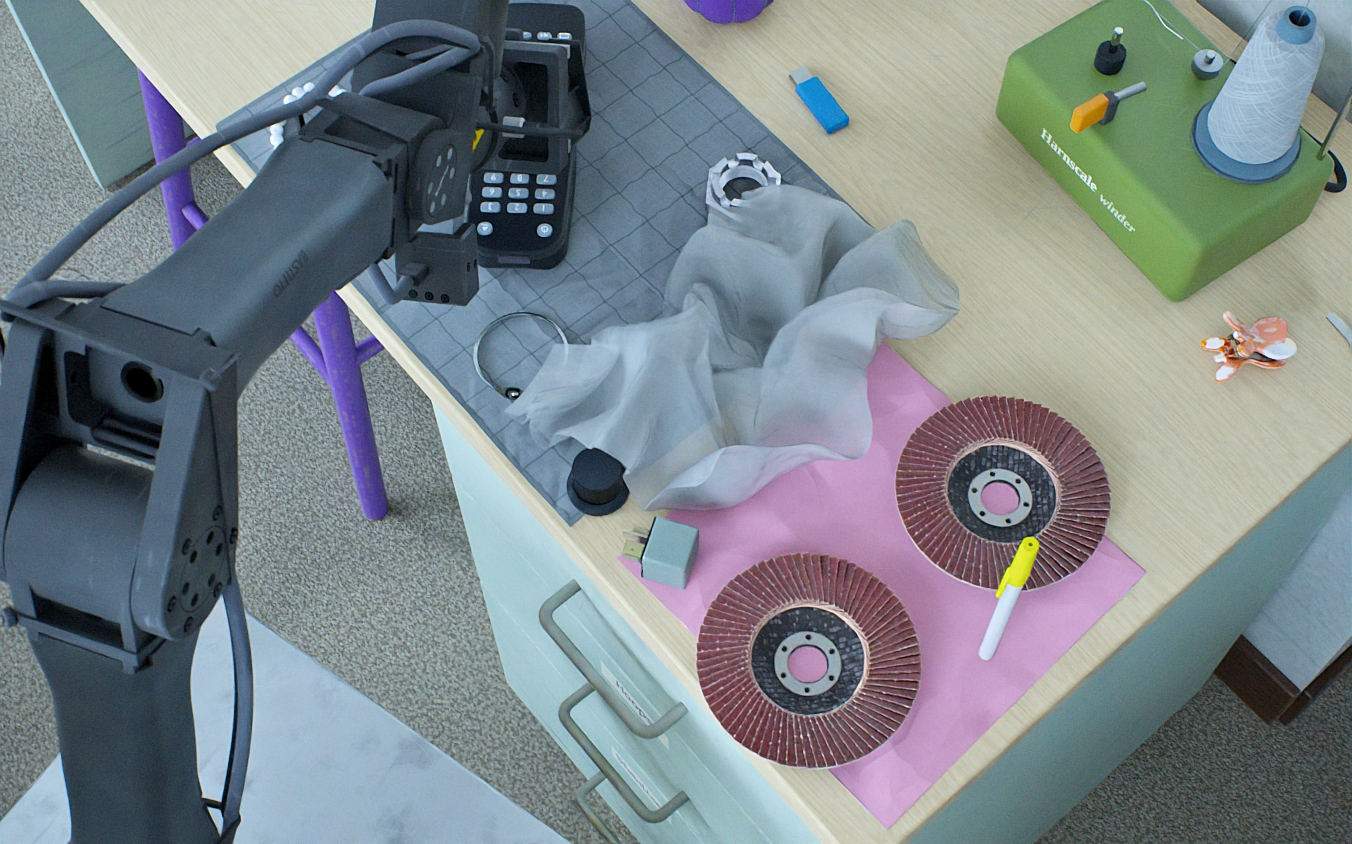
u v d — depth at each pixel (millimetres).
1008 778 1156
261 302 744
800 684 965
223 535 732
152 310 708
